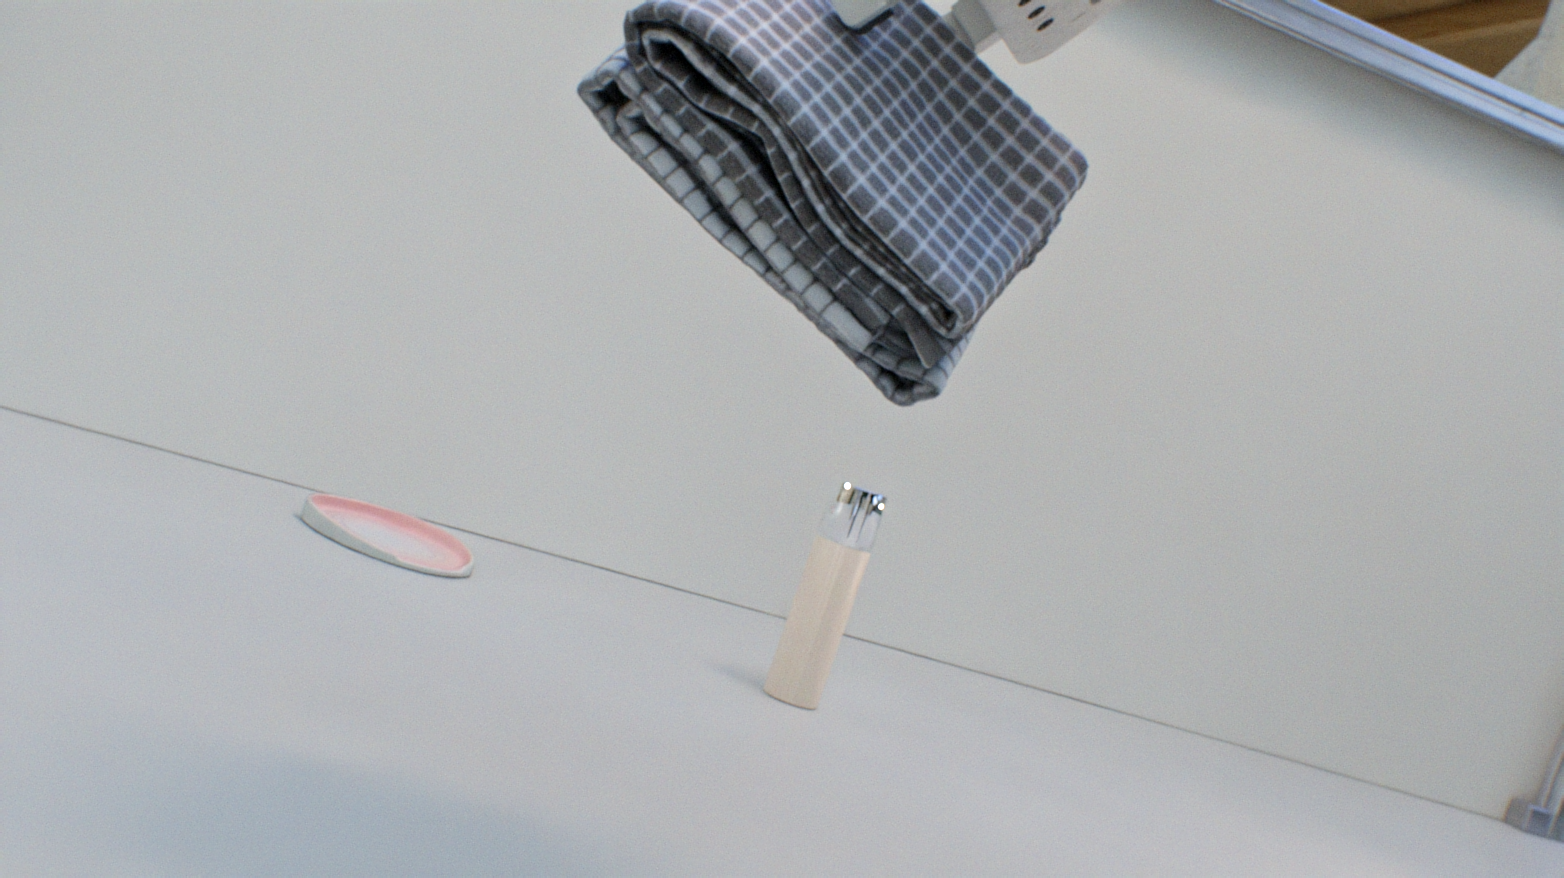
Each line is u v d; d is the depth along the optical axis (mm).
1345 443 1841
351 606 1137
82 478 1250
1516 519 1928
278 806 750
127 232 1417
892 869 963
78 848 647
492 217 1509
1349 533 1861
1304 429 1821
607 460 1579
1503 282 1871
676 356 1584
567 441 1564
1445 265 1843
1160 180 1718
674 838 885
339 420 1495
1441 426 1876
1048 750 1462
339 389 1490
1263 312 1782
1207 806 1463
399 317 1497
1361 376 1833
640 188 1547
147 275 1427
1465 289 1857
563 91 1511
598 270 1547
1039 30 821
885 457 1670
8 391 1408
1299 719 1880
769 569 1649
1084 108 1678
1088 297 1713
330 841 730
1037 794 1280
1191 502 1791
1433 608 1913
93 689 820
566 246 1534
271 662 954
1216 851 1302
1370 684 1902
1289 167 1763
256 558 1182
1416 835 1688
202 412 1458
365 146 1465
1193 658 1823
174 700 841
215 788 747
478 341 1522
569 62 1509
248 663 939
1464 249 1848
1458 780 1962
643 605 1482
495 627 1214
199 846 683
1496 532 1923
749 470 1626
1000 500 1719
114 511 1182
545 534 1571
